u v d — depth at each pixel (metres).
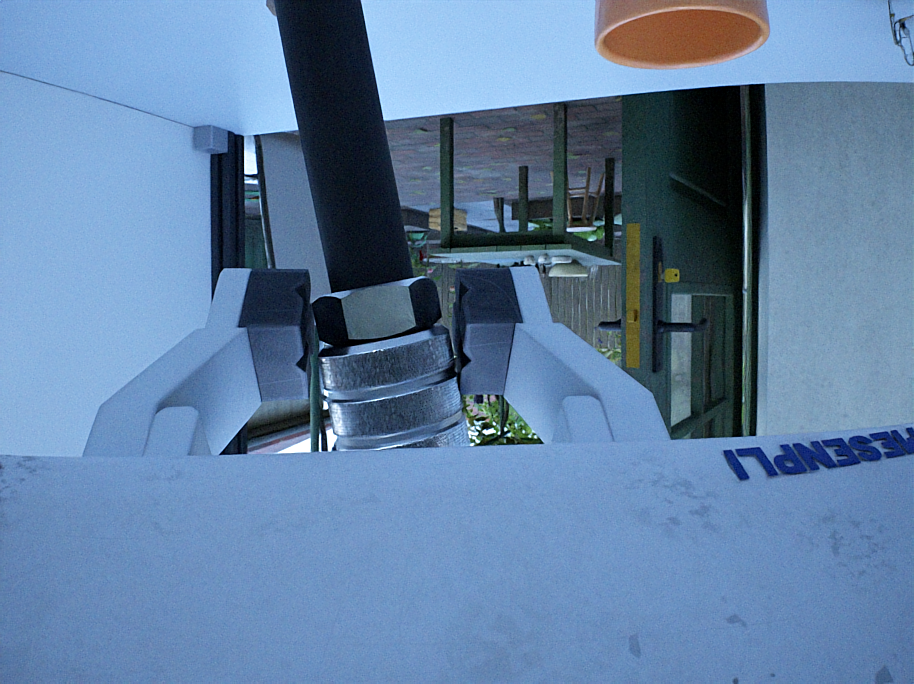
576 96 0.913
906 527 0.072
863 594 0.066
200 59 0.760
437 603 0.064
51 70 0.755
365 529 0.070
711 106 1.494
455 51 0.746
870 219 1.044
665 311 1.175
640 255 1.081
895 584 0.066
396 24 0.671
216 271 1.102
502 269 0.119
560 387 0.104
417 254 12.148
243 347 0.105
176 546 0.067
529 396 0.113
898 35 0.627
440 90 0.885
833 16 0.606
